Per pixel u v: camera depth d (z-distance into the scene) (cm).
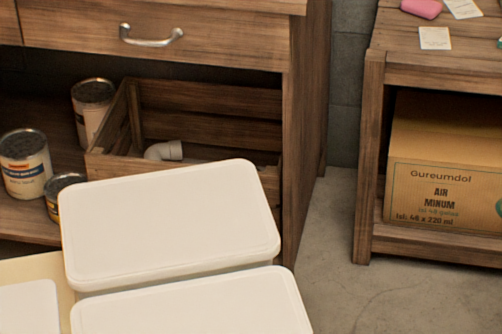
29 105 253.7
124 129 229.2
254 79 240.8
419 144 211.8
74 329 145.1
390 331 209.8
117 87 251.7
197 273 158.4
